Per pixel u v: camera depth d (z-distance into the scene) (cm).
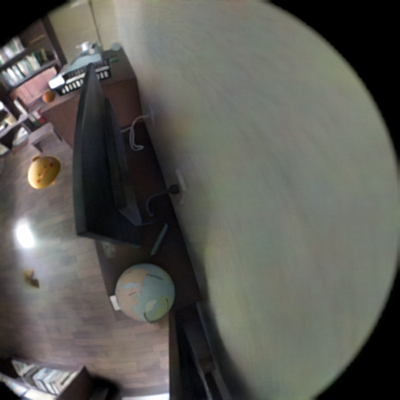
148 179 73.5
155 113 51.7
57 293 100.4
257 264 16.1
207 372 82.4
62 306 97.3
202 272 52.7
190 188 37.9
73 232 115.7
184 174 39.5
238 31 5.7
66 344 86.5
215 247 31.1
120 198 37.1
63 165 135.0
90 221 20.3
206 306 63.8
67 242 113.2
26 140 140.0
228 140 15.1
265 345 15.1
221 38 7.6
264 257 14.4
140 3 14.9
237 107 11.3
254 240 15.9
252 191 14.0
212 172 22.3
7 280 98.8
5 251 107.6
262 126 9.5
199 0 5.4
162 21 13.6
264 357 15.2
